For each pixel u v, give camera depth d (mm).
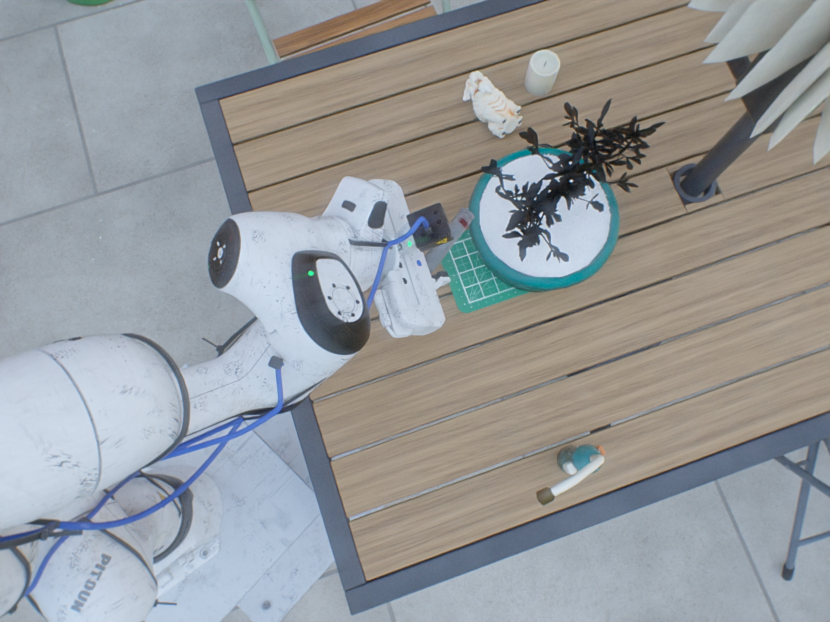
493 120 1059
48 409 401
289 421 1711
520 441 986
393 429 991
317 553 1634
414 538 954
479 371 1012
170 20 2013
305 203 1077
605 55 1144
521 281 947
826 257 1056
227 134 1107
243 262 604
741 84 603
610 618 1610
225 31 2004
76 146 1912
